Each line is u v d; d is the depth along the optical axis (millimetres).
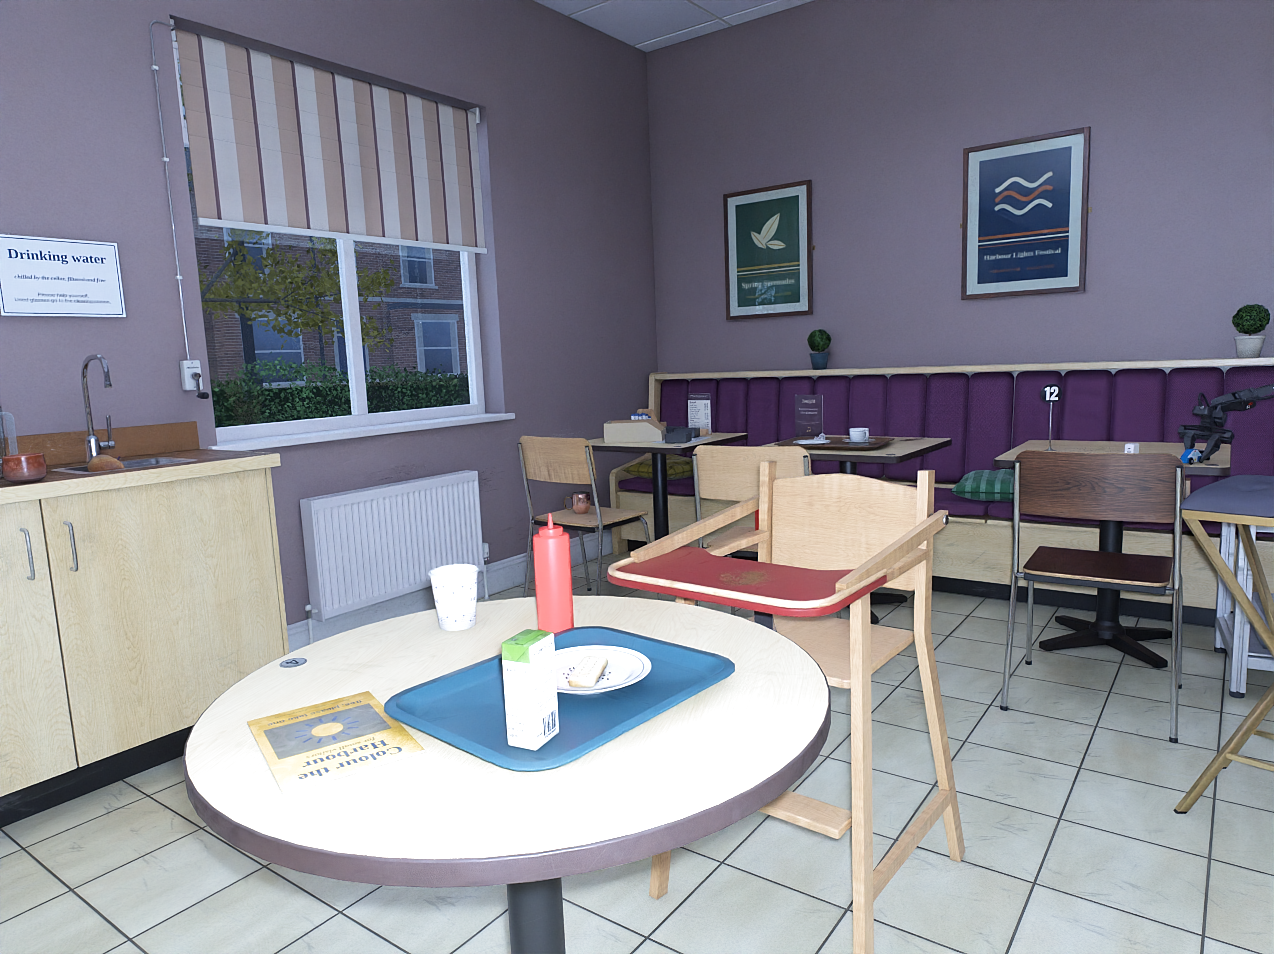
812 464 4627
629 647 1193
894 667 3036
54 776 2248
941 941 1632
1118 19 3653
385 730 965
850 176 4447
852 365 4584
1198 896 1731
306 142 3346
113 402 2795
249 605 2668
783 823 2064
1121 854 1883
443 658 1203
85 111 2686
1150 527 3319
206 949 1699
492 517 4239
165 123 2883
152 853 2050
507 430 4294
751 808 807
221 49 3060
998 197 4022
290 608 3357
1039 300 3990
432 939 1700
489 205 4137
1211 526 3197
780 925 1697
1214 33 3465
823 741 939
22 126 2552
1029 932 1647
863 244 4456
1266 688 2723
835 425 4520
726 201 4874
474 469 4123
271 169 3231
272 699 1079
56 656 2237
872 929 1513
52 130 2615
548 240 4470
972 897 1758
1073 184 3828
